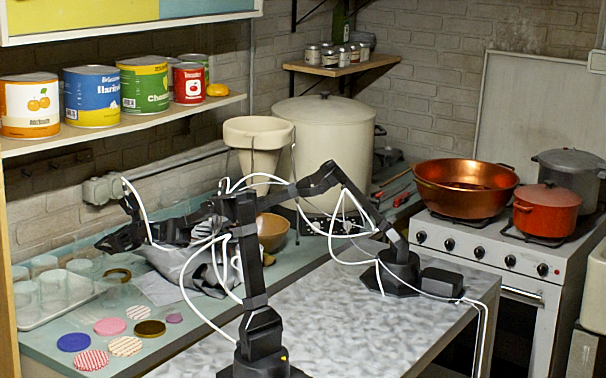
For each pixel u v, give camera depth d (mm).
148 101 2290
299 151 2617
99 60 2381
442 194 2781
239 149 2361
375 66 3283
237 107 2985
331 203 2658
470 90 3330
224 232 2172
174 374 1769
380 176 3338
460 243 2837
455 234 2840
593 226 2919
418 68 3446
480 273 2352
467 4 3248
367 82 3614
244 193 1677
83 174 2420
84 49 2320
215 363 1819
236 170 3070
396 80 3523
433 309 2118
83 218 2456
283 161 2670
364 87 3634
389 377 1789
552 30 3069
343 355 1874
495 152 3295
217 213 1656
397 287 2207
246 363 1673
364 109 2684
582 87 3030
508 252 2735
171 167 2746
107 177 2464
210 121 2876
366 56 3277
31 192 2274
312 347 1904
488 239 2768
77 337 1954
